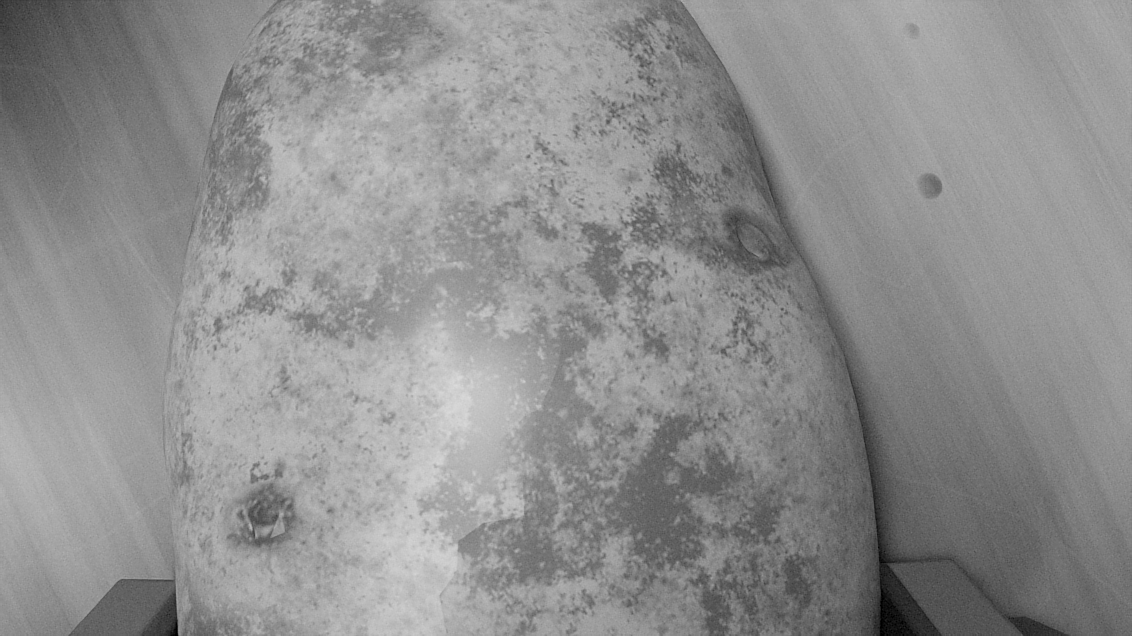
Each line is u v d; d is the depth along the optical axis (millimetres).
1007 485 116
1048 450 116
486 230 84
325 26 90
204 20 118
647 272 84
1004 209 117
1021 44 118
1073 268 117
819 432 88
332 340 84
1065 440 116
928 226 117
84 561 115
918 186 117
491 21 89
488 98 86
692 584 83
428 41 88
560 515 82
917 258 117
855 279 117
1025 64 118
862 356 116
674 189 88
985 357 116
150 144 117
